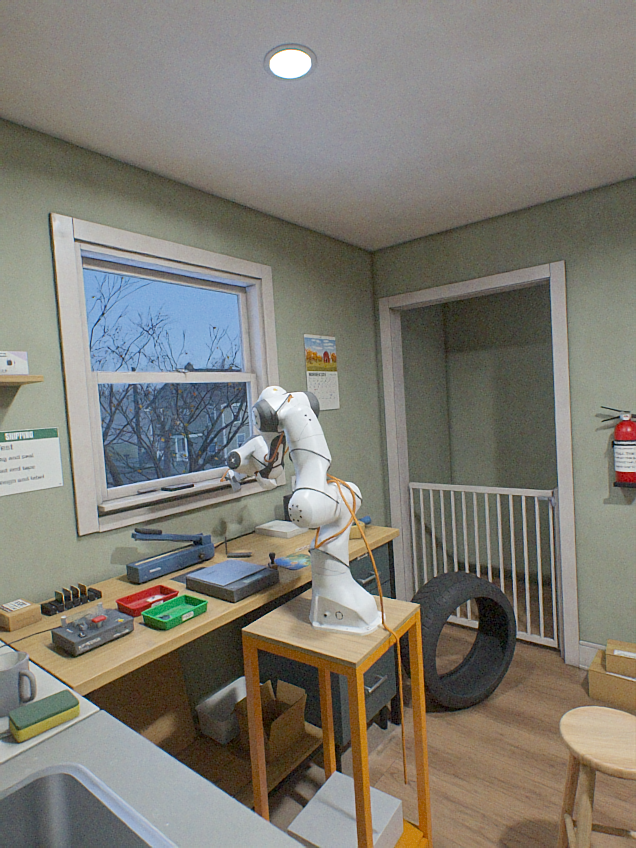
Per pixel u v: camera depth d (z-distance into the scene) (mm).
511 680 2536
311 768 2015
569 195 2478
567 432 2558
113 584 1720
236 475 2005
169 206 2027
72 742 899
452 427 4097
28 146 1611
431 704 2381
